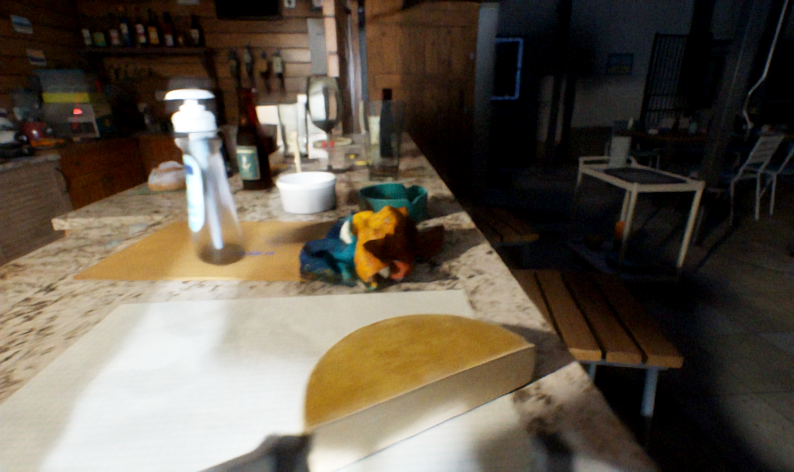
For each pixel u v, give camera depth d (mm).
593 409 213
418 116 3321
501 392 221
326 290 345
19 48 2782
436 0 3055
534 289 968
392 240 368
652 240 3286
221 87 3624
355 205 602
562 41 5279
